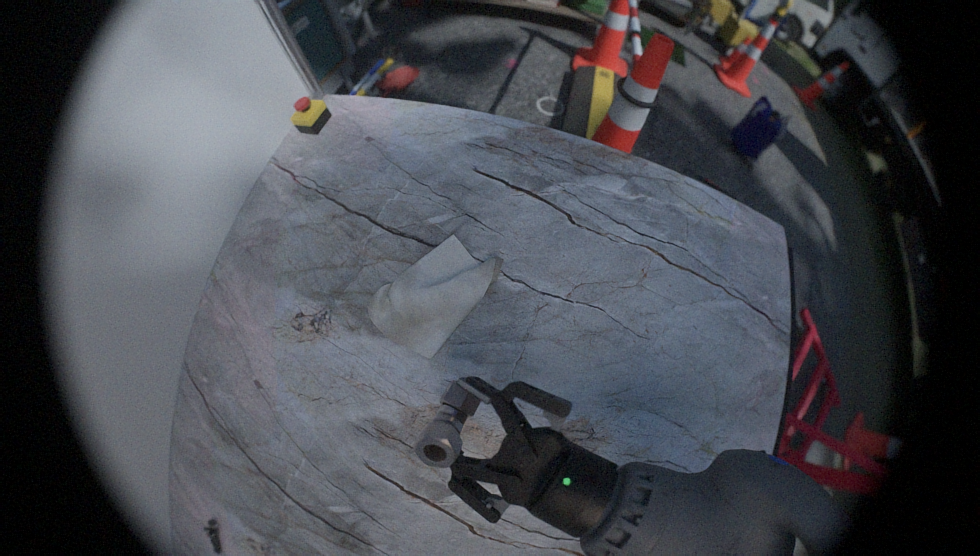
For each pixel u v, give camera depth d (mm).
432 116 538
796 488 70
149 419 240
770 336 376
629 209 463
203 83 276
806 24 2001
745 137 1320
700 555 82
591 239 444
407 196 472
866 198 1451
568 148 507
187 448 287
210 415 324
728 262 429
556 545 278
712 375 362
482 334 396
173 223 310
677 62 1813
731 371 361
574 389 367
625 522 121
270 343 382
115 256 193
